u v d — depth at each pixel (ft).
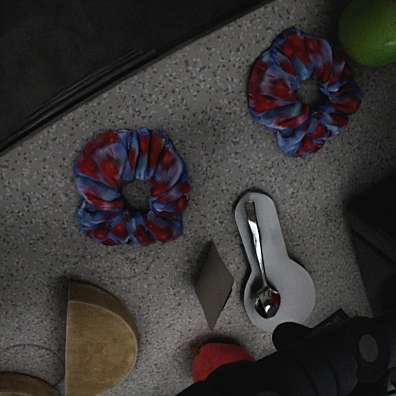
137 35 3.473
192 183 0.945
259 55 0.897
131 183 0.954
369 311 1.420
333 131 1.014
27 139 0.847
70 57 3.404
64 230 0.961
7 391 1.041
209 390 0.317
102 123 0.874
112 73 1.169
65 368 1.054
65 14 3.230
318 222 1.158
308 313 1.234
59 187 0.911
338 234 1.201
